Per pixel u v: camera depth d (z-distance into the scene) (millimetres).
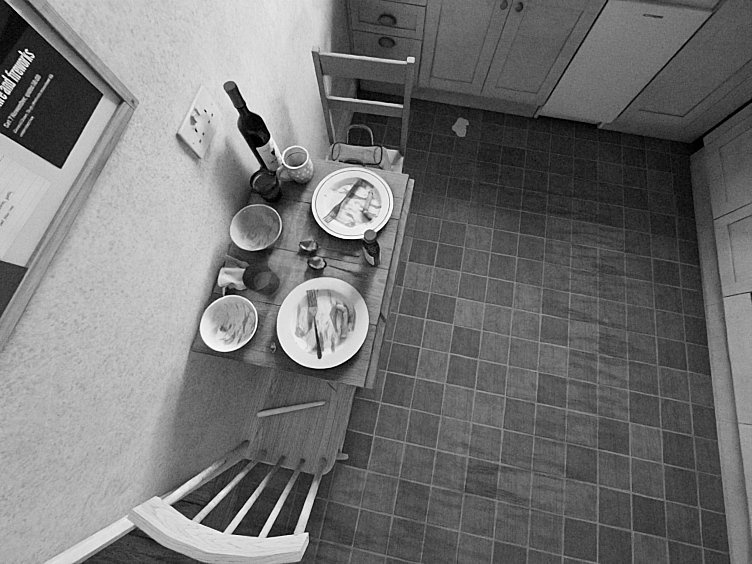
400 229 966
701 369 1550
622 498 1386
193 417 926
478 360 1558
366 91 2061
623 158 1917
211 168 792
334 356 810
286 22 1014
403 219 976
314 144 1476
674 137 1932
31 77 401
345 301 861
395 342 1582
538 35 1496
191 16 641
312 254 915
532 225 1778
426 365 1549
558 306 1641
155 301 694
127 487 719
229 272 854
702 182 1799
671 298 1657
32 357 474
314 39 1250
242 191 951
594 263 1714
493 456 1431
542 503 1378
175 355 794
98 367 587
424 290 1662
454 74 1770
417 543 1332
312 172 961
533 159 1912
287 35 1036
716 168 1664
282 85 1067
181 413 865
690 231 1775
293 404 1072
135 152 576
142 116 576
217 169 816
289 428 1050
